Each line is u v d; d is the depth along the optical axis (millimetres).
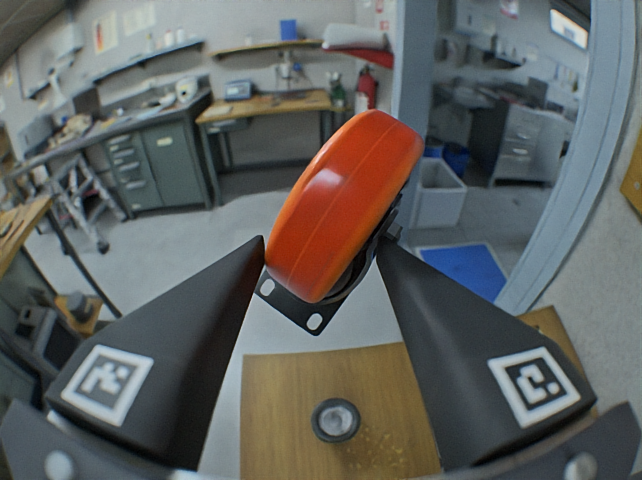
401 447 283
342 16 1792
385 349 398
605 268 288
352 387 356
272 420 319
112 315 1421
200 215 2178
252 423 314
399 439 292
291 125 2463
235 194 2389
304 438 300
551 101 1816
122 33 1518
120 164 1785
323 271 101
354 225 92
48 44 1202
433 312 69
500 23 1713
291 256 104
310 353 398
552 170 2242
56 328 843
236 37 1832
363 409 330
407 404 330
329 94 2288
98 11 1244
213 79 2062
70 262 1771
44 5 716
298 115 2403
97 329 1326
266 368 378
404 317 83
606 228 284
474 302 71
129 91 1944
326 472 263
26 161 1703
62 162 2217
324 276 102
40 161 1519
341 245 95
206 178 2192
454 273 1660
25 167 1495
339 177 92
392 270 101
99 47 1522
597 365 274
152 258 1813
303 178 95
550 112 1901
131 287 1604
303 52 2002
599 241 303
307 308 213
